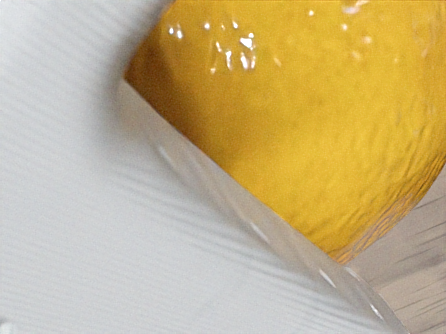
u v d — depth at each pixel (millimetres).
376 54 62
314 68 59
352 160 64
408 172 73
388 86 63
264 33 58
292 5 58
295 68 59
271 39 58
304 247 53
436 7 67
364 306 55
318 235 70
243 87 58
